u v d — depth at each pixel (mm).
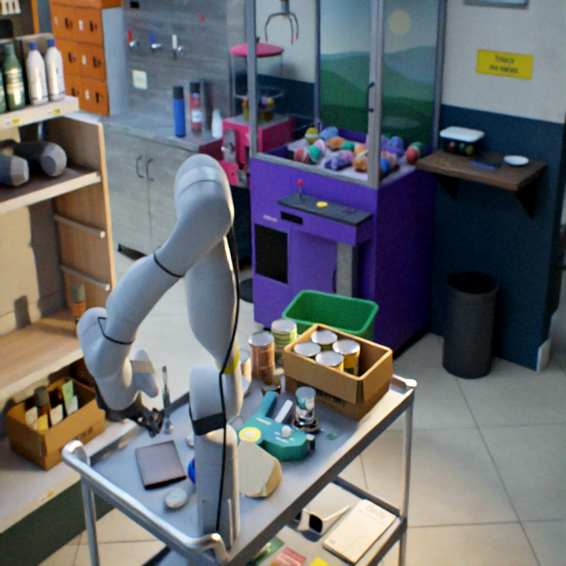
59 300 3161
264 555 2114
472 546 2918
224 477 1545
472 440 3497
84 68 5394
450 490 3199
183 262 1224
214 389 1483
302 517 2216
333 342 2124
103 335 1297
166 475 1782
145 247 5168
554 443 3472
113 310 1288
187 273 1321
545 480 3249
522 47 3625
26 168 2654
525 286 3926
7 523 2673
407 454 2139
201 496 1567
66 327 3026
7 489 2789
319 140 4051
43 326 3035
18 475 2857
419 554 2885
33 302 3063
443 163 3702
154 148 4845
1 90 2532
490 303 3827
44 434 2822
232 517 1587
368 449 3447
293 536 2179
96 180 2782
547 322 3982
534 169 3603
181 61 4901
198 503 1586
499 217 3924
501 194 3885
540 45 3568
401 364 4086
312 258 3987
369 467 3336
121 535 2988
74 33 5368
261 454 1756
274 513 1684
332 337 2151
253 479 1741
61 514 2897
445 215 4129
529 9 3559
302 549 2135
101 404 1469
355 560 2081
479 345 3884
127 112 5363
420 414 3681
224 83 4702
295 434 1869
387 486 3225
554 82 3568
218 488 1548
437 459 3380
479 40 3756
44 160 2699
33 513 2789
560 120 3595
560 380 3932
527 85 3656
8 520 2674
